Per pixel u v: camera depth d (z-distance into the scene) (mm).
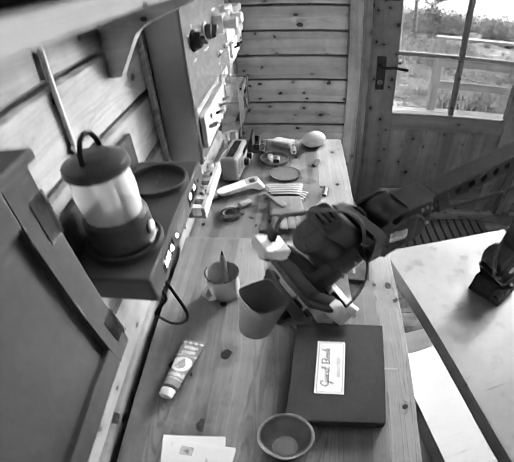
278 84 1820
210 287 825
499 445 627
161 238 524
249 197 1259
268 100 1891
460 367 774
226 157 1276
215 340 773
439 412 1130
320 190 1270
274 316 548
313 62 1714
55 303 336
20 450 261
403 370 686
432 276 998
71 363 356
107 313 424
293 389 650
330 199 1228
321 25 1569
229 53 1228
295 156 1457
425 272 1012
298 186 1249
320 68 1734
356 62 1678
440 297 939
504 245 799
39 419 292
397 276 1037
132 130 706
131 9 222
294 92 1845
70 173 410
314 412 611
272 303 598
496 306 896
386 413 619
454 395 1172
